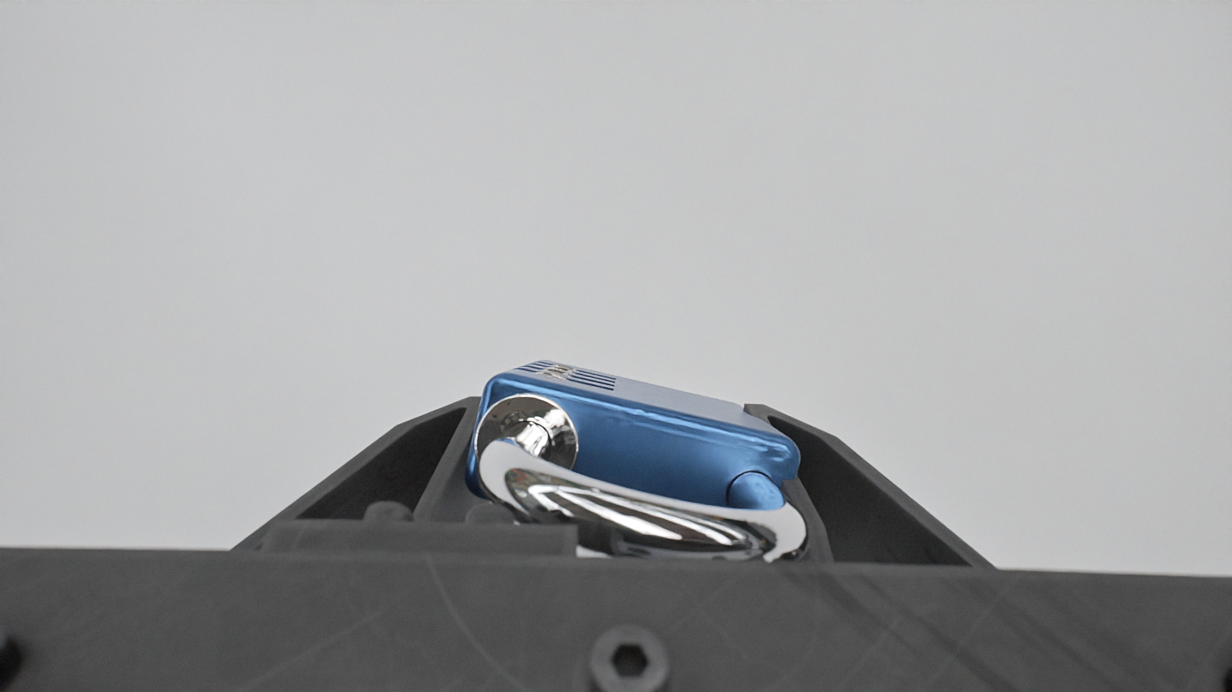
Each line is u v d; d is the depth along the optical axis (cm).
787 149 23.4
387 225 22.5
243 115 23.8
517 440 8.0
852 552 11.2
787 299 21.7
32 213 22.6
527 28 24.9
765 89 24.1
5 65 24.4
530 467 7.0
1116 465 20.2
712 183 23.0
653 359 21.1
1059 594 5.3
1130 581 5.4
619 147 23.4
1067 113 23.8
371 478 10.5
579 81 24.2
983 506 19.8
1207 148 23.3
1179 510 19.8
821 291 21.8
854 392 20.8
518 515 6.9
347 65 24.4
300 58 24.5
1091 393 20.8
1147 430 20.5
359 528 6.0
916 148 23.4
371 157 23.3
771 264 22.1
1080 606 5.2
